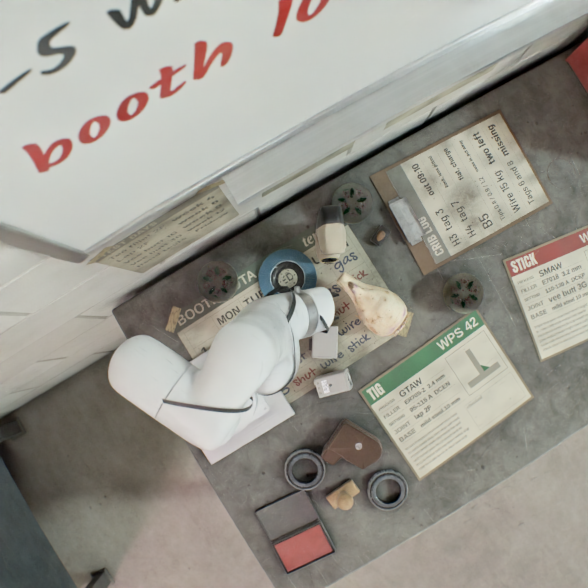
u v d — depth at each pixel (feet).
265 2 1.345
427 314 3.808
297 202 3.843
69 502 6.201
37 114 1.250
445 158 3.842
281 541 3.704
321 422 3.775
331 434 3.772
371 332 3.800
